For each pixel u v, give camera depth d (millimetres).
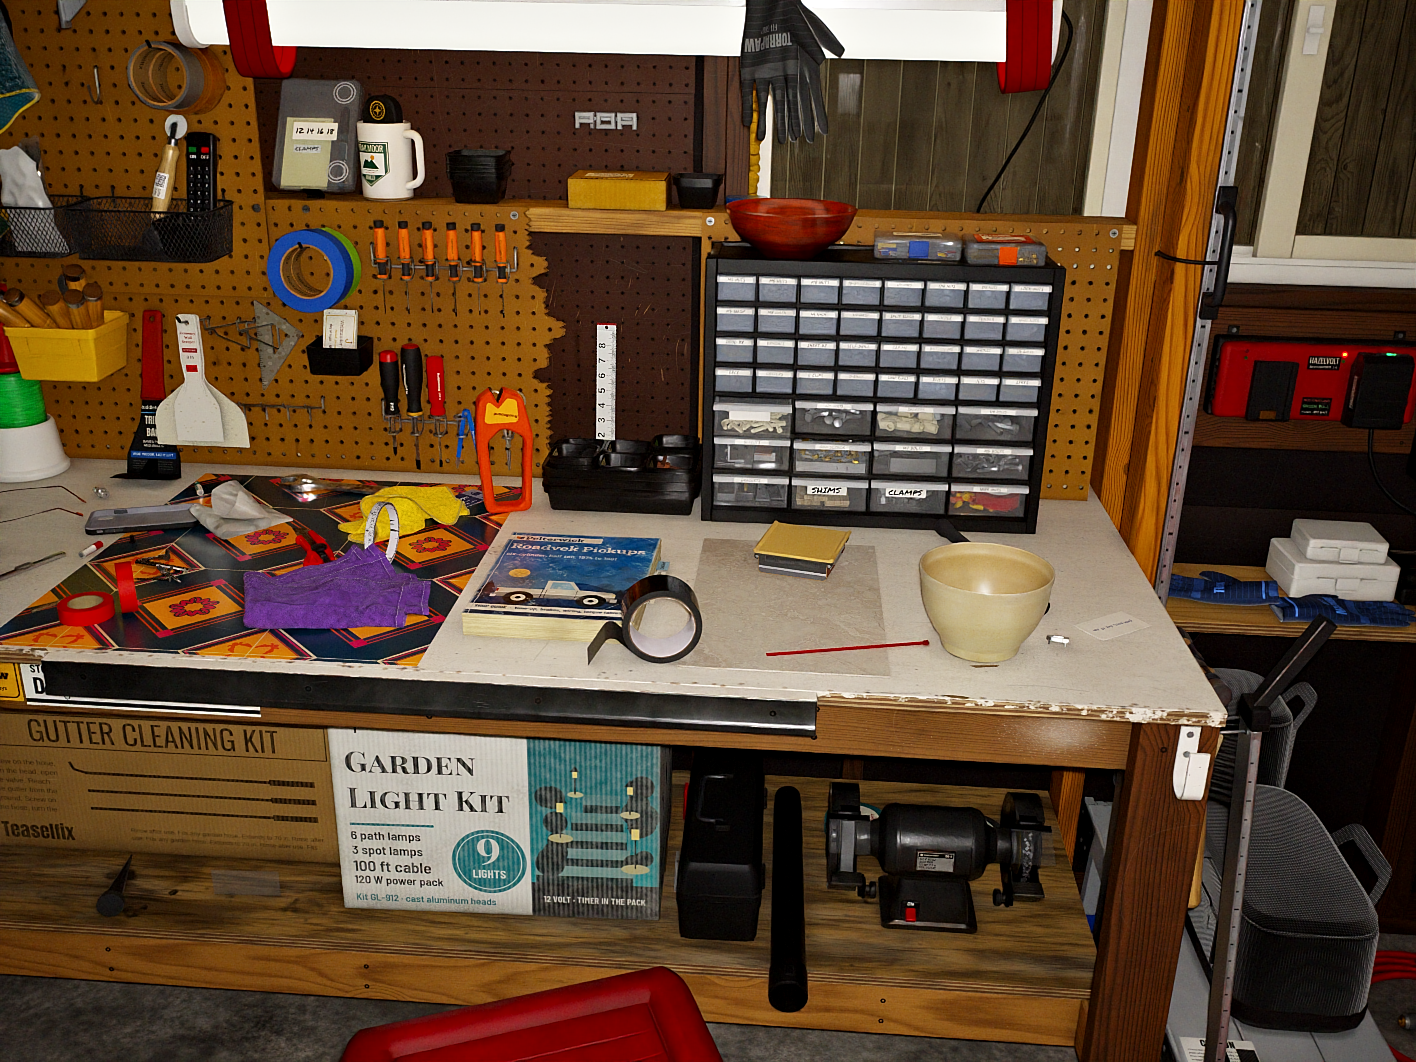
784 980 1868
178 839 2188
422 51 2072
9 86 1703
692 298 2277
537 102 2087
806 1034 2249
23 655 1574
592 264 2173
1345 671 2436
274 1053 2185
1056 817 2363
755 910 1998
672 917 2073
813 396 1946
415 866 2045
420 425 2170
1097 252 1990
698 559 1873
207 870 2163
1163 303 1818
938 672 1562
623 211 2027
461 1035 1618
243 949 2026
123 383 2182
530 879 2044
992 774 2569
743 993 1985
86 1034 2217
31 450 2116
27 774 2162
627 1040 1628
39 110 2025
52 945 2051
